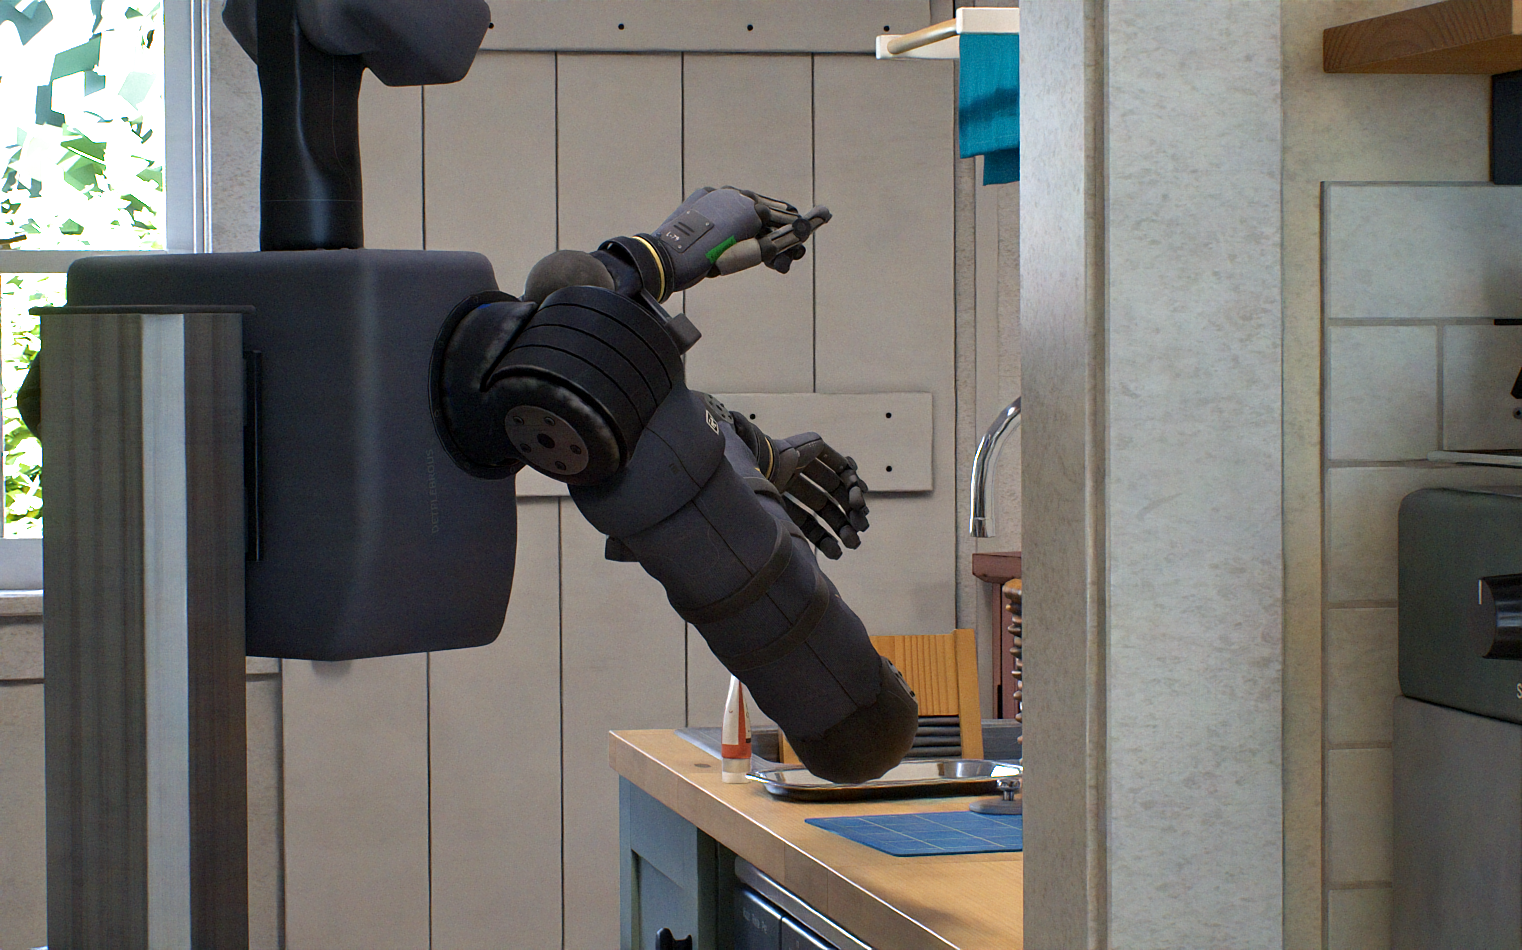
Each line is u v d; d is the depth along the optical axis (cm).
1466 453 179.0
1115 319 185.0
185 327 244.4
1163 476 185.7
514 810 496.1
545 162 494.2
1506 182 190.0
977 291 506.2
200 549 245.7
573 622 496.6
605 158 495.4
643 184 496.4
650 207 496.6
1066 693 190.7
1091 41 186.3
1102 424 185.7
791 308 500.1
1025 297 197.3
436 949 495.0
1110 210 184.7
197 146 503.7
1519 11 165.0
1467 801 176.3
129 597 245.3
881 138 501.3
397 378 248.6
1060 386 191.1
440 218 492.2
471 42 262.5
